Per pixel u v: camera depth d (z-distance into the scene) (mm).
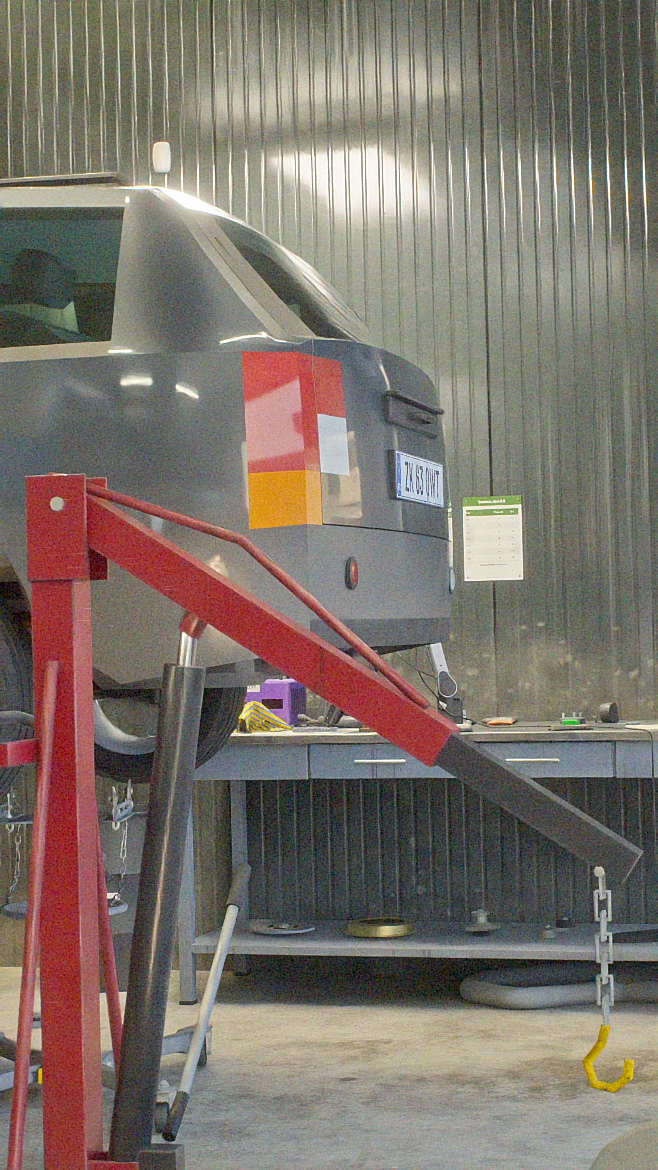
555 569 7498
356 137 7706
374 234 7685
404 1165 4931
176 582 3601
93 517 3642
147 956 3609
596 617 7457
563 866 7479
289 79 7776
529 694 7517
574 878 7468
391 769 6938
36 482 3652
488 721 7345
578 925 7351
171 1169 3603
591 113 7480
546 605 7505
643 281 7426
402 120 7662
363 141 7699
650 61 7427
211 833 7826
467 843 7571
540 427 7517
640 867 7408
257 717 7168
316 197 7744
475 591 7573
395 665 7648
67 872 3644
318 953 7003
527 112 7541
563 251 7502
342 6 7725
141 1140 3622
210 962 7821
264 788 7773
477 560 7569
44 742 3603
